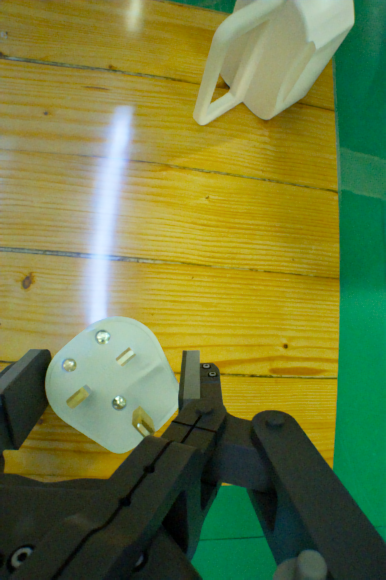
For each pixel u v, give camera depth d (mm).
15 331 150
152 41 177
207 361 163
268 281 172
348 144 192
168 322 162
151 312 161
